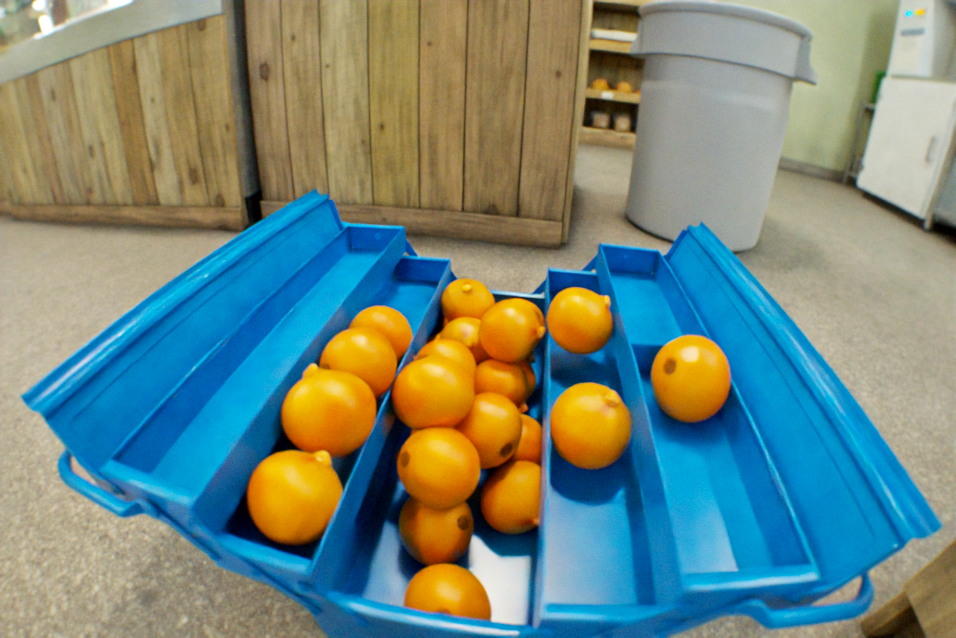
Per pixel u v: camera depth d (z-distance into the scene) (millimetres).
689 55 977
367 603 273
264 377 412
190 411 346
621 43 2527
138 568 340
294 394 333
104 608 291
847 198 2318
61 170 1279
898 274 1166
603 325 479
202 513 238
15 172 1347
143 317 333
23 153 1282
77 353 265
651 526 270
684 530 274
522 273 1009
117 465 244
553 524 336
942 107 1573
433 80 1005
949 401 581
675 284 547
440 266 706
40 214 1408
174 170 1180
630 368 397
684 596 199
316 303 547
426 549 366
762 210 1157
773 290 989
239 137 1121
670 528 237
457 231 1177
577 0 849
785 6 2403
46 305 795
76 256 1061
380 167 1144
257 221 1305
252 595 345
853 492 213
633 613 227
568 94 963
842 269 1158
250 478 299
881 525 183
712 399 338
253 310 443
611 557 306
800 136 2849
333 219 685
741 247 1189
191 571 353
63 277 931
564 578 292
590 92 2734
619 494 362
